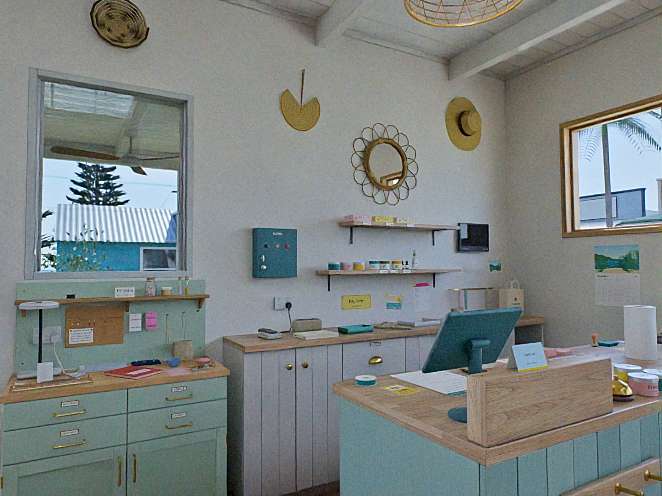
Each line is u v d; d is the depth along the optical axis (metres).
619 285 3.151
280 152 2.934
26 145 2.260
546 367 1.090
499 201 3.928
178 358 2.379
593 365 1.169
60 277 2.306
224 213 2.738
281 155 2.936
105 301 2.309
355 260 3.183
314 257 3.026
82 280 2.357
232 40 2.804
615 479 1.161
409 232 3.429
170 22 2.625
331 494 2.641
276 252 2.800
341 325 3.108
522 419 1.029
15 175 2.233
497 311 1.152
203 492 2.185
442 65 3.660
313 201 3.038
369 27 3.179
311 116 3.044
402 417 1.202
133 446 2.038
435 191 3.572
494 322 1.168
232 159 2.775
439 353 1.131
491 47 3.310
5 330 2.190
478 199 3.803
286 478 2.466
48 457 1.881
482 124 3.861
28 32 2.282
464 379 1.547
